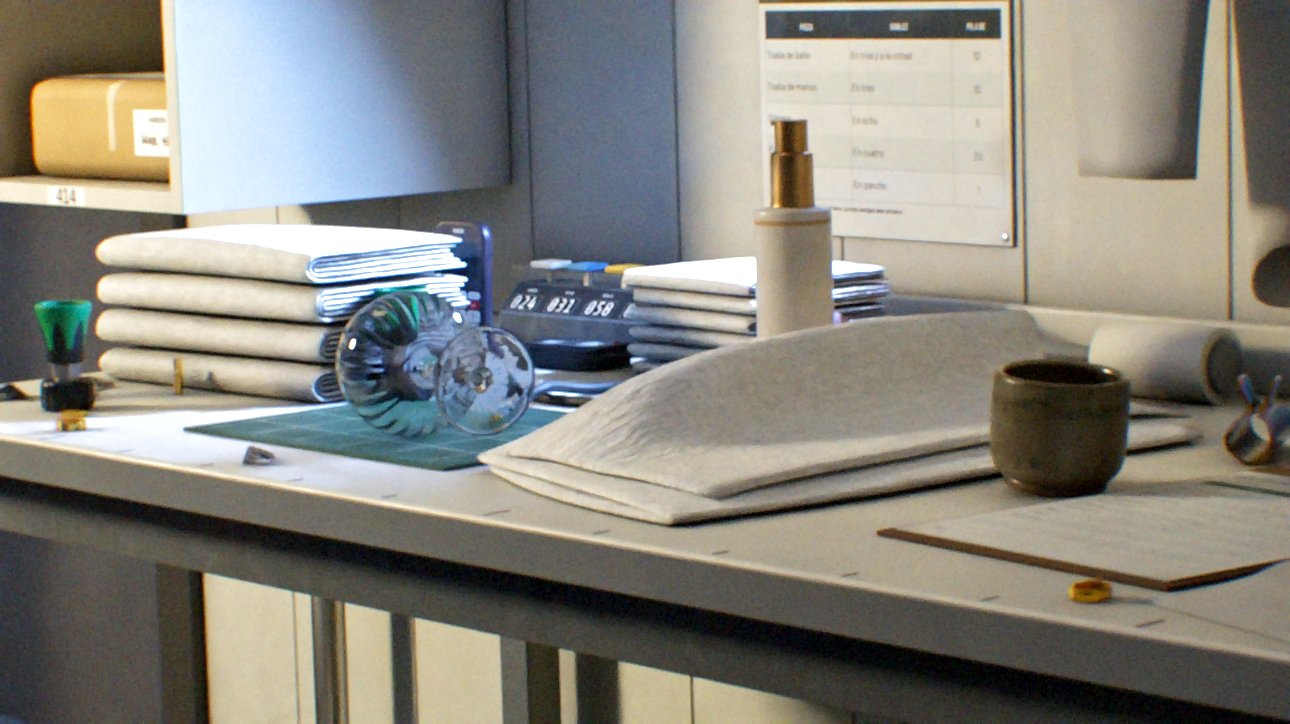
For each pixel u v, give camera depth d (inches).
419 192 116.46
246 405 97.73
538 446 82.63
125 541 91.58
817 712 110.00
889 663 69.45
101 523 92.43
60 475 90.96
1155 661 61.99
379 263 98.80
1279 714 59.91
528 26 117.71
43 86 119.40
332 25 113.45
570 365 103.46
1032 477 77.01
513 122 118.88
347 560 83.75
